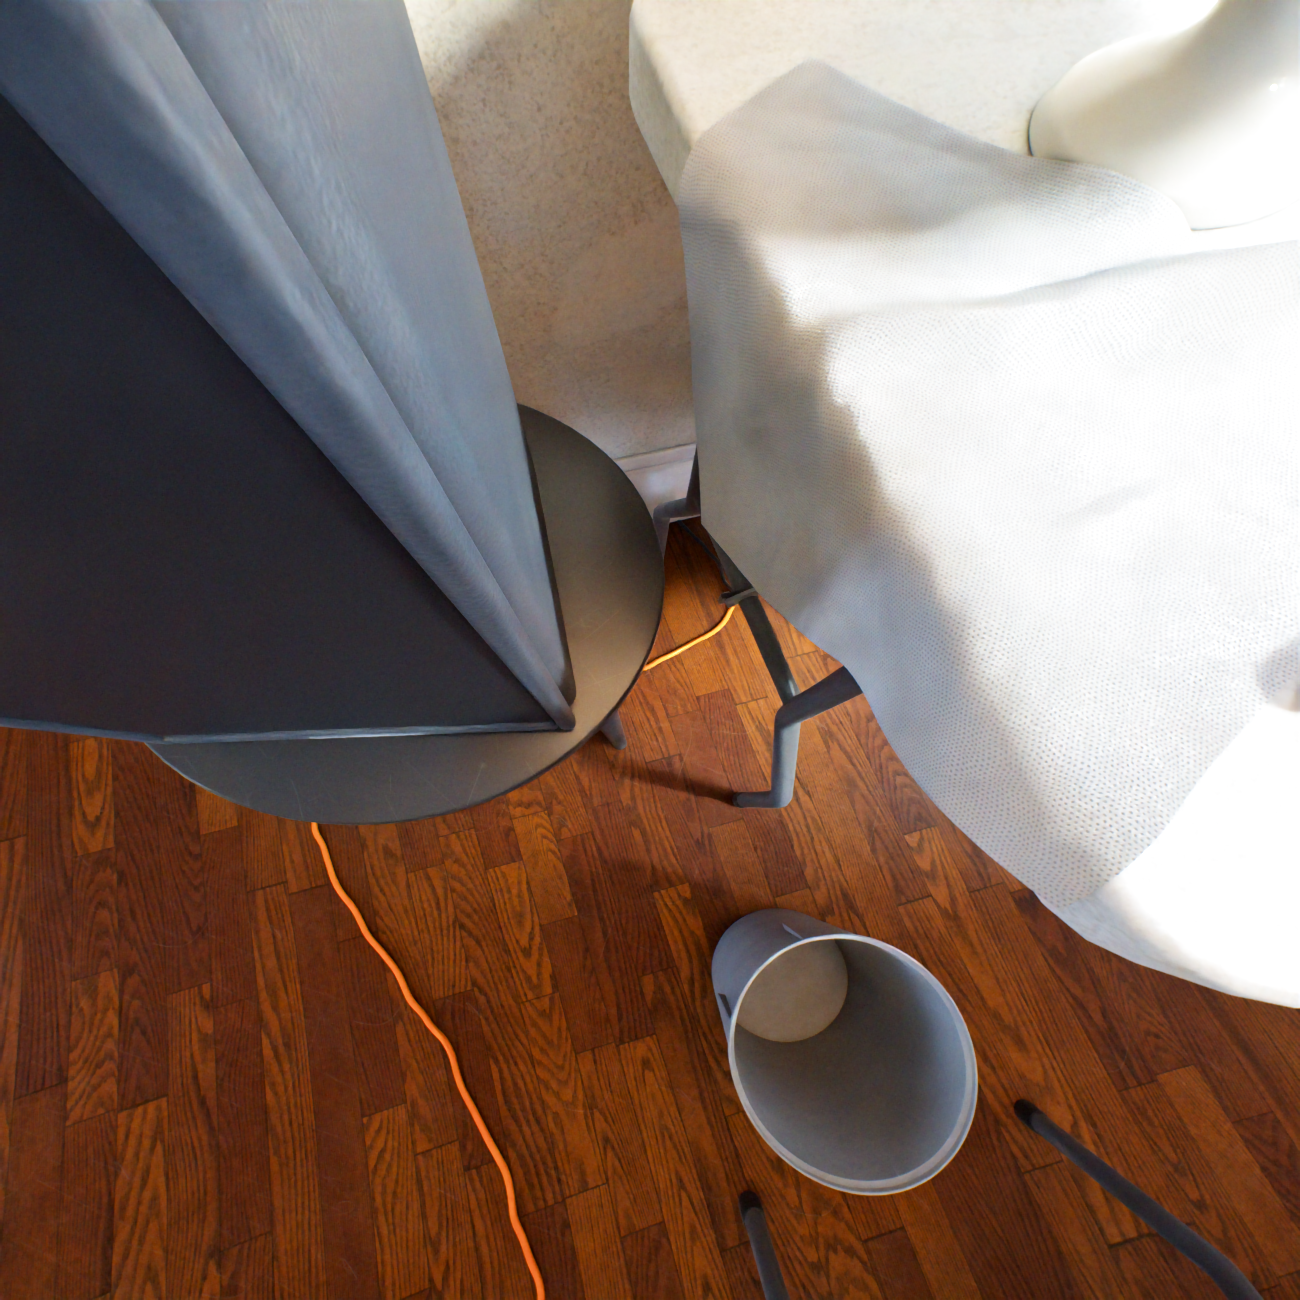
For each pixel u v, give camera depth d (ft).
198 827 2.869
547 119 1.379
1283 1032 2.690
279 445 0.297
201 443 0.293
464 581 0.457
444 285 0.475
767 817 2.932
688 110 0.954
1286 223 0.880
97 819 2.875
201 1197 2.434
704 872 2.844
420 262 0.381
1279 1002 0.574
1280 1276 2.438
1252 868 0.598
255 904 2.763
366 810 1.348
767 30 1.009
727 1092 2.559
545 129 1.396
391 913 2.760
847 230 0.868
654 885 2.821
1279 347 0.805
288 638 0.618
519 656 0.692
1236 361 0.798
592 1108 2.533
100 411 0.270
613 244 1.703
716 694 3.130
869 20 1.018
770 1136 1.806
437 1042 2.599
